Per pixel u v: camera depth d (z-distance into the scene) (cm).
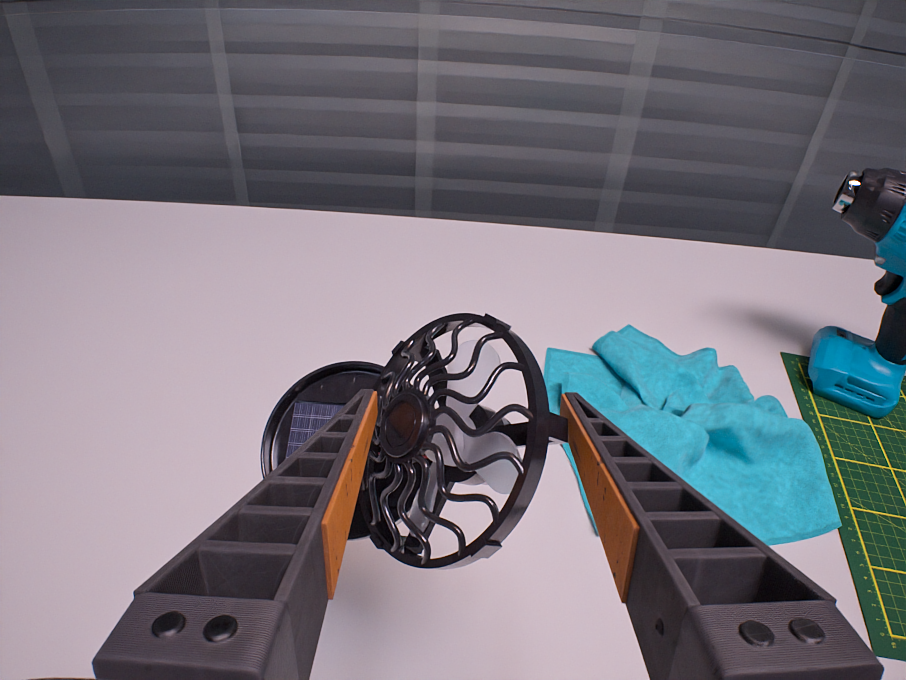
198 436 42.0
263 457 20.8
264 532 10.2
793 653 6.8
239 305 55.2
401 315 55.2
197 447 41.2
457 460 15.0
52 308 53.5
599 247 67.9
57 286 56.4
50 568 32.9
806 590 8.0
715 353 49.3
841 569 35.4
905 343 43.8
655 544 9.2
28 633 29.7
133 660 6.7
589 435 13.7
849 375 46.0
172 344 50.2
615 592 34.0
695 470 41.2
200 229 66.9
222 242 64.7
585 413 15.6
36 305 53.7
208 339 51.0
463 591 33.7
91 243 63.5
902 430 45.5
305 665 8.7
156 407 44.1
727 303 59.8
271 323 53.2
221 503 37.6
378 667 30.0
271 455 21.5
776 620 7.3
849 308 60.5
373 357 50.1
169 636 7.0
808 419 46.2
